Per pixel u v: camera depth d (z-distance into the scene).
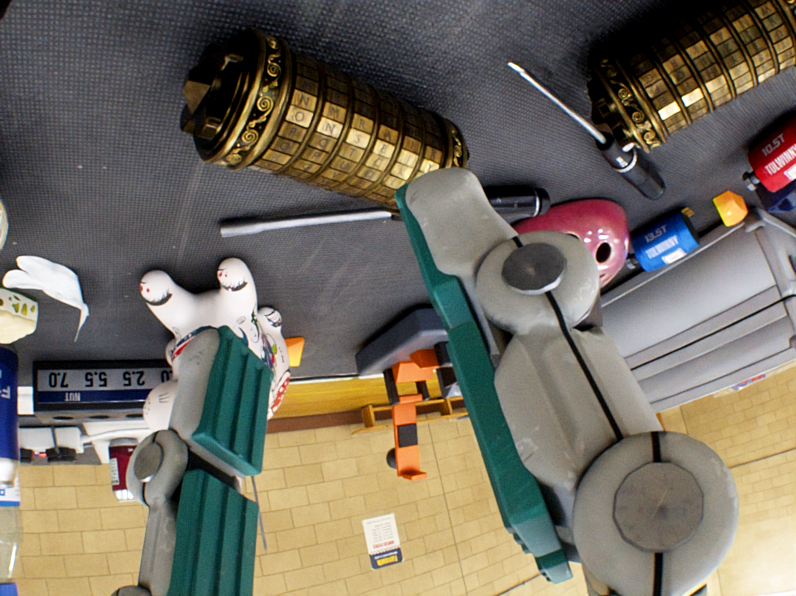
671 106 0.159
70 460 0.583
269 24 0.142
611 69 0.166
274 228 0.248
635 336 0.485
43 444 0.569
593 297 0.051
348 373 0.613
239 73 0.124
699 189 0.326
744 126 0.249
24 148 0.154
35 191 0.178
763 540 7.340
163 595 0.059
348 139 0.150
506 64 0.182
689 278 0.428
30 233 0.203
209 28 0.136
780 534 7.031
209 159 0.139
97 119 0.156
